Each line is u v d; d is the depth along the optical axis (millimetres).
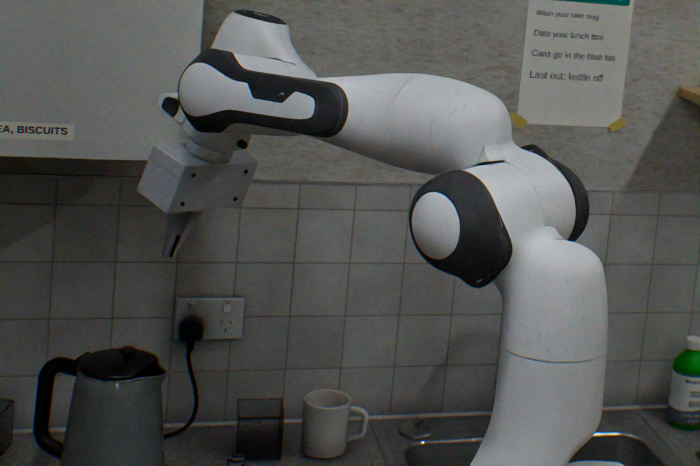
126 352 1850
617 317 2404
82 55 1718
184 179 1537
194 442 2097
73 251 2052
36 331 2052
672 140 2394
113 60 1732
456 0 2211
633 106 2356
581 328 1203
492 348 2327
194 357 2145
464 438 2220
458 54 2227
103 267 2072
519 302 1213
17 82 1695
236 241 2138
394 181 2223
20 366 2052
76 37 1711
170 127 1771
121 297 2089
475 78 2244
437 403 2307
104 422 1809
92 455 1810
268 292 2170
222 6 2079
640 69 2349
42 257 2037
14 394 2055
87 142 1737
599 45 2313
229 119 1405
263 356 2185
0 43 1681
